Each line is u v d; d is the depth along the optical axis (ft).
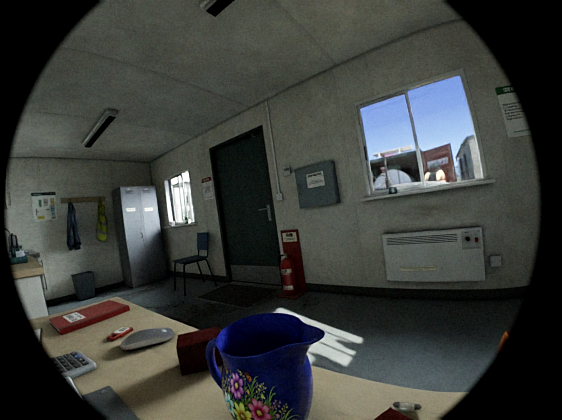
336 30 5.898
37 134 8.288
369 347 4.806
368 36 6.228
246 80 7.901
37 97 5.942
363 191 7.466
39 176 10.630
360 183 7.505
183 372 1.162
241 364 0.662
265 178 10.038
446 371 3.517
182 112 9.498
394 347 4.618
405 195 6.727
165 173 14.687
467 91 5.487
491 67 4.994
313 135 8.377
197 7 4.565
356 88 7.325
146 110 8.745
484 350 3.658
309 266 8.858
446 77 5.810
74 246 11.564
